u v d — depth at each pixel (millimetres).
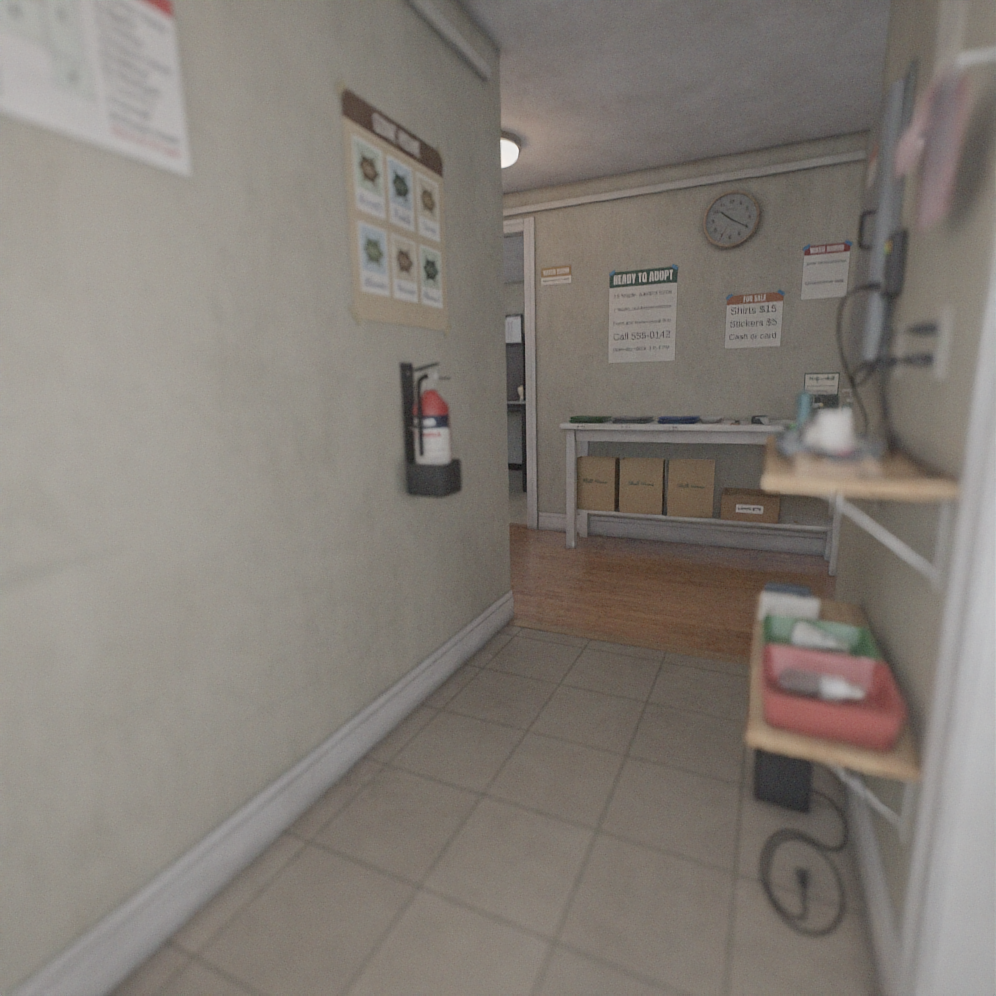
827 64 2345
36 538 894
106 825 1020
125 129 973
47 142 875
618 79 2423
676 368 3602
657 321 3596
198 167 1102
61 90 884
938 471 905
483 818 1416
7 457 854
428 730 1783
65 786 955
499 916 1155
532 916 1153
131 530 1028
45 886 936
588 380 3852
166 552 1091
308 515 1426
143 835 1084
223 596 1214
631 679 2059
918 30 1285
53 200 887
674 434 3310
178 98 1053
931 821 795
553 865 1273
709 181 3314
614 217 3593
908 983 849
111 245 968
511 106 2637
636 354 3687
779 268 3268
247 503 1256
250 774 1310
